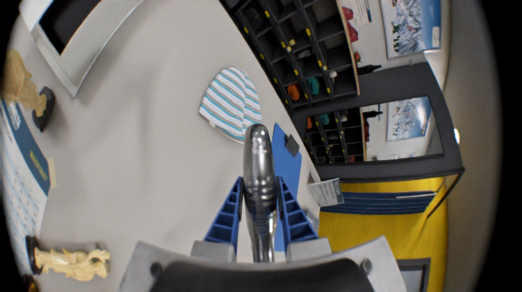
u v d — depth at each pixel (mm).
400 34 906
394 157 882
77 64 97
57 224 72
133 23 187
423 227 905
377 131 1092
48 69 66
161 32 231
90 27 94
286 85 1739
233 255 75
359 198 1412
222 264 53
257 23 1369
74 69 94
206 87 307
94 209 133
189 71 278
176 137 253
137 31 195
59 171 89
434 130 621
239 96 336
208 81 311
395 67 1156
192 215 264
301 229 88
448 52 508
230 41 364
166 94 242
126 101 187
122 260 153
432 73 731
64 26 78
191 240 255
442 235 601
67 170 102
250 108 362
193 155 277
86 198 124
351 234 1677
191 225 260
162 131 234
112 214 156
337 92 1518
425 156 648
